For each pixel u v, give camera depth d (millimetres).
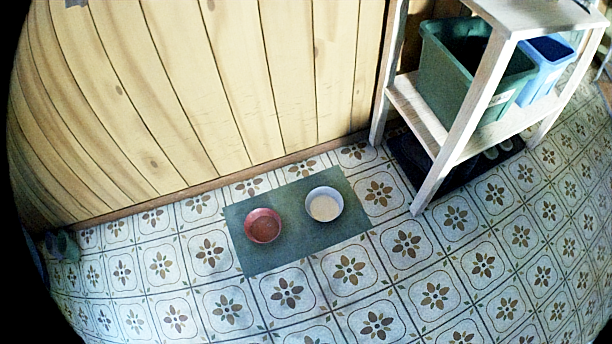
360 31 853
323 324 829
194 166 989
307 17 745
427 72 877
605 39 1659
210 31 654
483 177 1180
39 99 452
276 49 783
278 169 1196
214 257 954
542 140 1307
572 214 1034
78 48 471
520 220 1046
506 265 931
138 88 661
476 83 572
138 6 507
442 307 855
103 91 602
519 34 432
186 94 756
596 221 985
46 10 310
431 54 819
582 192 1101
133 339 658
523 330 737
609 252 846
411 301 877
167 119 786
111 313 703
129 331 678
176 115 792
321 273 944
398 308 863
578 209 1045
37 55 366
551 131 1346
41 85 434
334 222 1061
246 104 886
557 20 490
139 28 548
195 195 1101
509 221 1048
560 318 717
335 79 966
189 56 676
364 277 937
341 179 1173
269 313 843
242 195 1118
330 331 813
